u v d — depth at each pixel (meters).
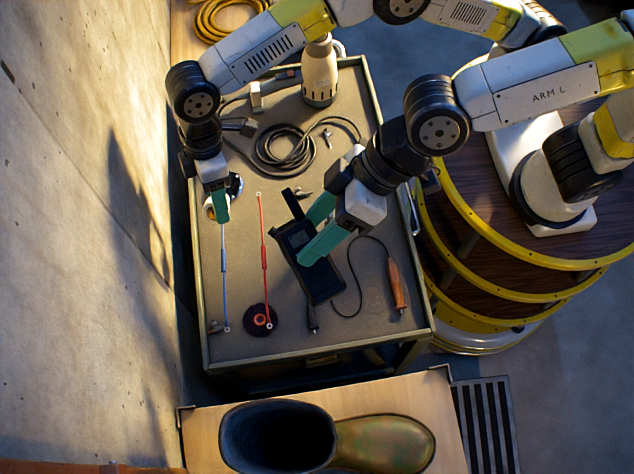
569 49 0.527
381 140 0.635
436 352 1.865
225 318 0.964
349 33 2.466
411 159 0.620
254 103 1.214
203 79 0.764
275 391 1.352
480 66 0.580
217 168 0.864
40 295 0.482
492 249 1.294
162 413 0.827
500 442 1.521
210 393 1.263
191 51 1.397
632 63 0.503
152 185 1.022
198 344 1.228
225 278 1.075
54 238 0.535
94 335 0.605
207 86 0.761
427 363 1.850
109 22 0.835
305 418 0.723
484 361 1.848
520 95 0.550
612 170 0.829
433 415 0.905
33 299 0.465
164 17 1.370
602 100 1.205
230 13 1.453
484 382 1.597
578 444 1.716
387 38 2.452
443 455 0.877
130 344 0.735
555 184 0.958
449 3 0.826
